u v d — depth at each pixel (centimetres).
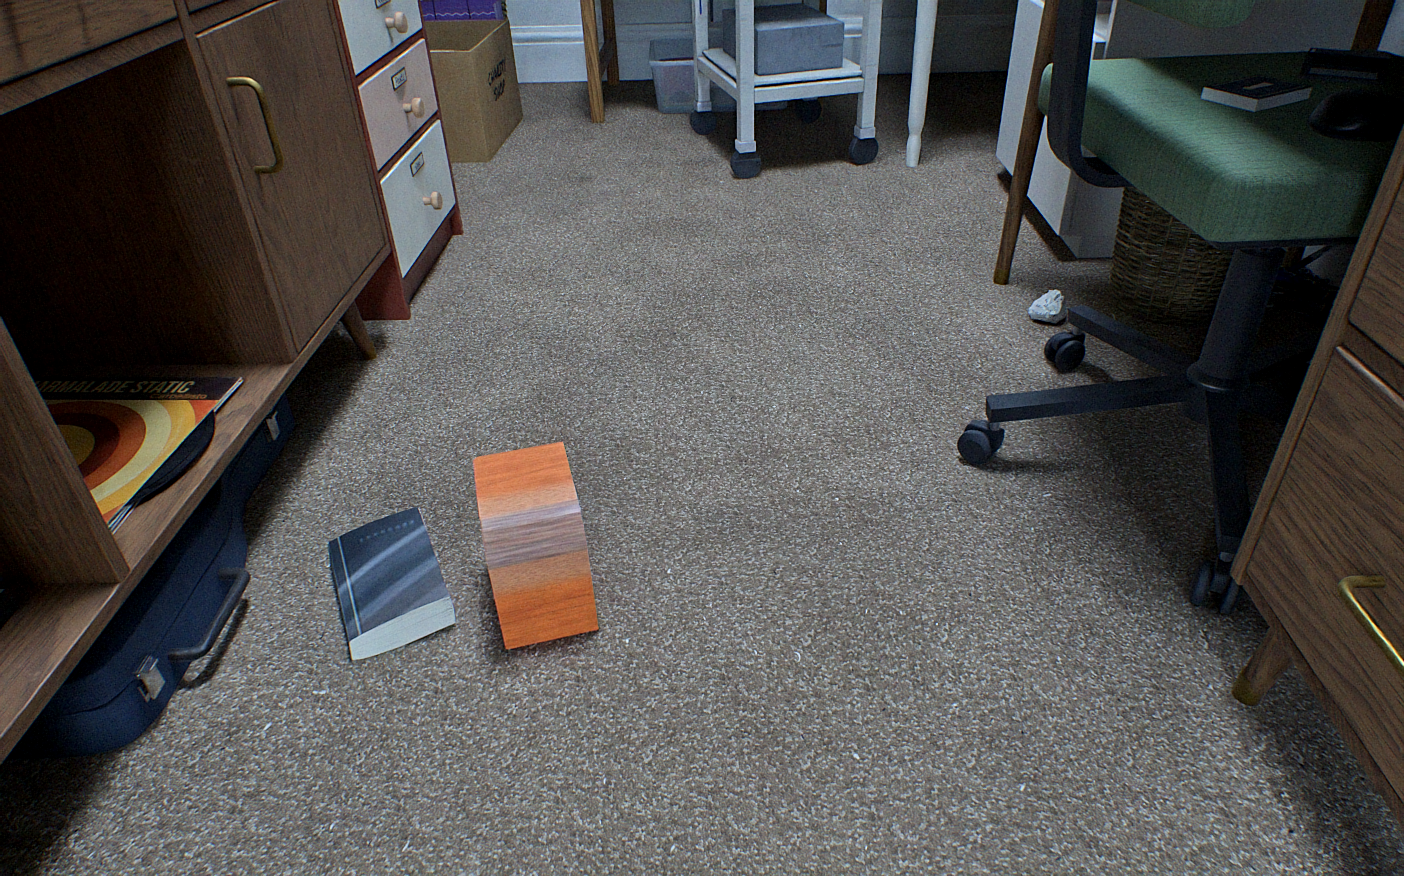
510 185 221.2
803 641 98.2
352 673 96.0
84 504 79.2
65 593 82.8
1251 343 111.2
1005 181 214.7
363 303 161.5
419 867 78.1
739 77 207.4
